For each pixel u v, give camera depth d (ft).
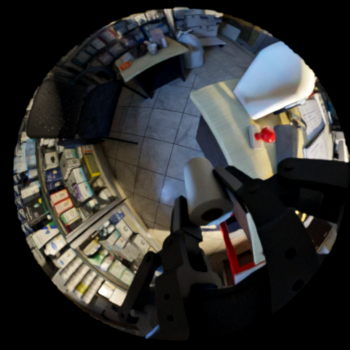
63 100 0.892
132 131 3.140
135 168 3.412
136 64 1.249
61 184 1.537
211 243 3.804
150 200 3.611
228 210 0.193
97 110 1.519
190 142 3.039
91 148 3.040
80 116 1.599
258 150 0.641
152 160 3.284
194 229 0.200
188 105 2.779
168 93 2.732
